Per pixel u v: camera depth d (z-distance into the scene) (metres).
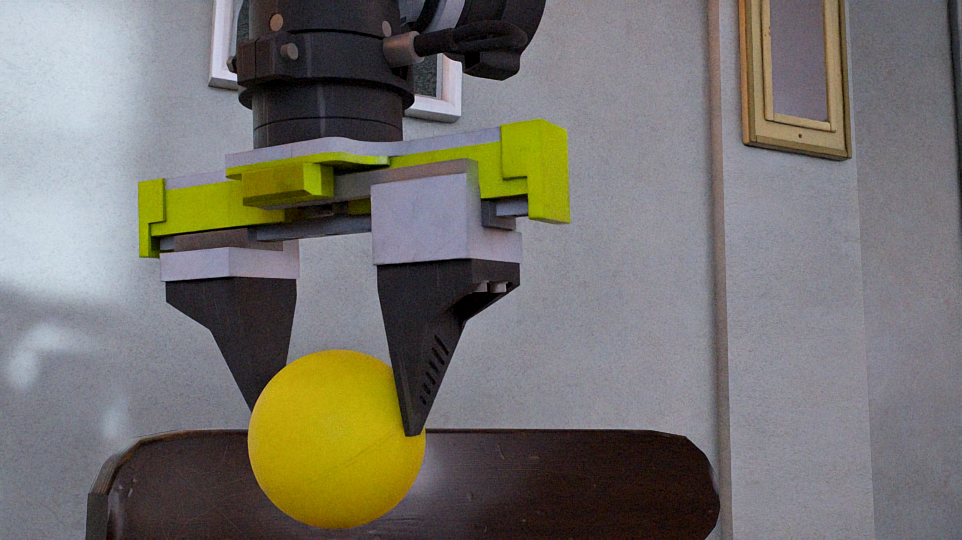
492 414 1.303
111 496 0.525
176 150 1.169
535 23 0.364
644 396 1.414
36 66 1.113
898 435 1.911
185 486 0.566
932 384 1.973
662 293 1.455
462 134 0.294
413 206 0.289
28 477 1.050
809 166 1.584
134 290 1.125
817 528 1.484
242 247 0.339
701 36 1.560
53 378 1.075
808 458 1.496
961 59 2.127
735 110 1.531
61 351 1.082
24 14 1.115
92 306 1.103
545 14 1.433
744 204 1.511
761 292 1.501
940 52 2.130
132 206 1.138
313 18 0.306
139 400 1.111
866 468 1.545
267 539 0.601
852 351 1.568
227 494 0.587
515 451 0.742
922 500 1.915
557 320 1.368
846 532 1.508
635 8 1.509
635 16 1.507
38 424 1.062
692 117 1.528
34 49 1.115
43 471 1.057
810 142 1.571
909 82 2.072
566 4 1.452
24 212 1.086
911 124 2.056
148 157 1.153
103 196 1.125
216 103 1.199
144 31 1.172
